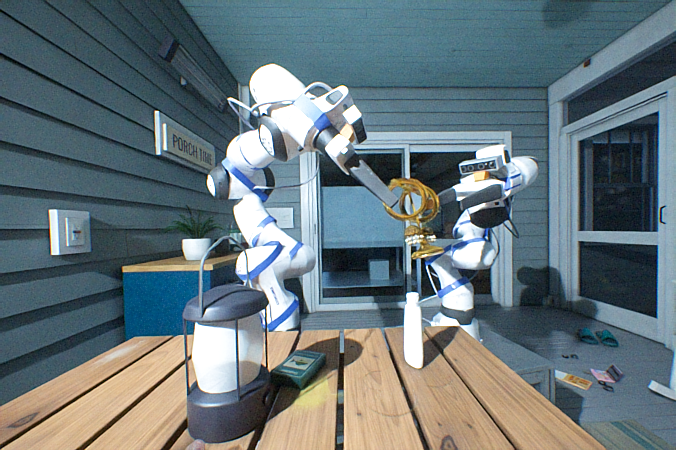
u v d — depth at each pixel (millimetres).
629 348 2043
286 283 3062
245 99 2978
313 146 481
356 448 308
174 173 1774
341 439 1050
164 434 335
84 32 1174
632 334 2298
